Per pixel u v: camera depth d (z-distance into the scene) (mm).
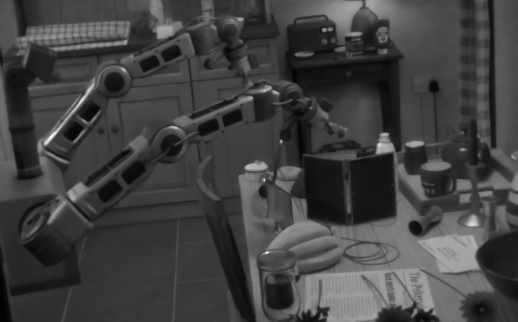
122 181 2425
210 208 2828
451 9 5354
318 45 5216
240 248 4721
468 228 2727
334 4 5312
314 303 2370
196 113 2528
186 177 5084
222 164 5065
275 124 5018
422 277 2451
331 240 2579
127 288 4408
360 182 2785
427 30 5381
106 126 4974
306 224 2617
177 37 2767
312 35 5195
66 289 4456
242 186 3214
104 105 2796
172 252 4747
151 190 5095
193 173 5071
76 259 2581
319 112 2625
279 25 5330
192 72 4916
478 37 5022
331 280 2480
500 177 3055
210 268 4534
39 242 2372
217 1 5256
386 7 5332
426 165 2966
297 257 2543
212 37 2785
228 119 2513
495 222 2750
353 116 5502
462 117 5258
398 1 5326
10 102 2543
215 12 5272
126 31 5084
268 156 5069
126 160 2420
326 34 5205
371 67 5081
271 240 2770
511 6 5112
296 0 5295
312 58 5131
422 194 2977
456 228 2734
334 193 2810
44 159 2750
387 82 5143
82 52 4834
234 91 4962
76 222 2394
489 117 5157
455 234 2677
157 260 4673
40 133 4970
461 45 5127
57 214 2378
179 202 5124
